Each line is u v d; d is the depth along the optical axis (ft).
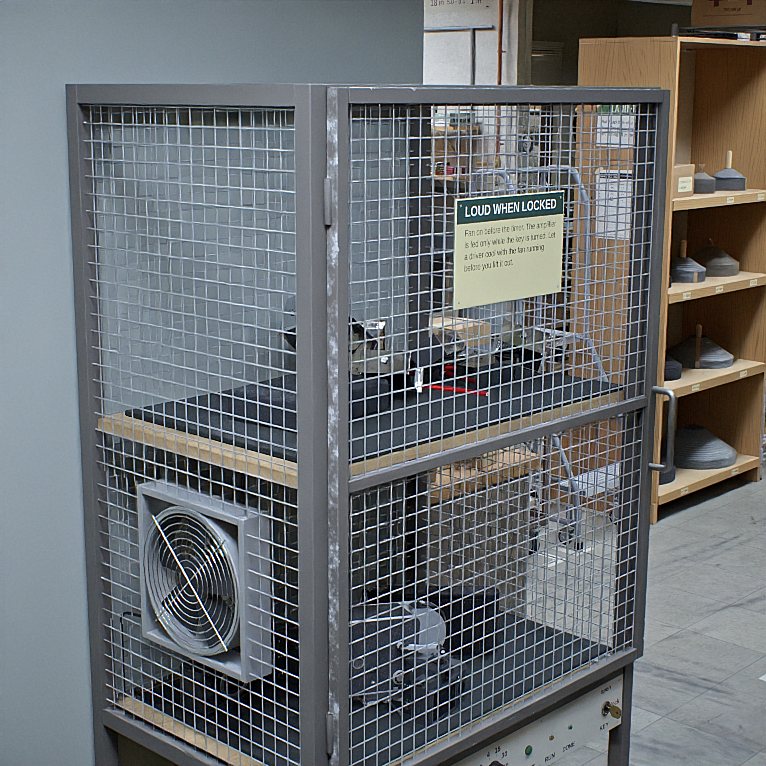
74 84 6.821
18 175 6.839
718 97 19.929
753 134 19.634
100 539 7.347
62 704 7.528
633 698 13.163
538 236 6.870
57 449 7.255
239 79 7.778
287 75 8.036
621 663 8.050
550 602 15.628
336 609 6.176
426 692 6.781
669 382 18.673
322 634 6.225
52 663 7.438
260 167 7.991
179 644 6.923
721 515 18.856
